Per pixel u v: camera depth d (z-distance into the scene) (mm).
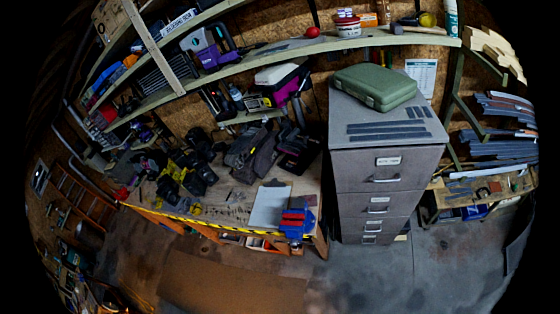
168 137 1848
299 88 857
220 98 1199
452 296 850
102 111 1487
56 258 1392
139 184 1760
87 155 2288
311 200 1001
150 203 1435
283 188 1120
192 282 1698
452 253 1086
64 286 1207
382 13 629
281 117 1368
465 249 1038
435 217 1182
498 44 340
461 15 433
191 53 1052
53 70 830
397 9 624
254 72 1114
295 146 1094
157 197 1462
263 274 1589
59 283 1111
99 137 1930
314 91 1142
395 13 645
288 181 1145
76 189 2402
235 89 1183
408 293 1063
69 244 1967
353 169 719
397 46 779
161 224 2221
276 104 883
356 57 902
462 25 474
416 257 1225
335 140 651
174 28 680
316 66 1006
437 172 698
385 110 645
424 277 1087
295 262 1587
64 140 2055
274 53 745
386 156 623
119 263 2141
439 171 688
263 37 921
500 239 845
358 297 1205
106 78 938
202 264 1826
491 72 385
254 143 1155
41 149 1527
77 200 2395
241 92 1255
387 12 616
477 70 650
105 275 2029
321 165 1148
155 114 1577
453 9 349
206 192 1317
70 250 1783
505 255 697
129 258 2161
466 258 984
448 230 1228
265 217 1025
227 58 814
